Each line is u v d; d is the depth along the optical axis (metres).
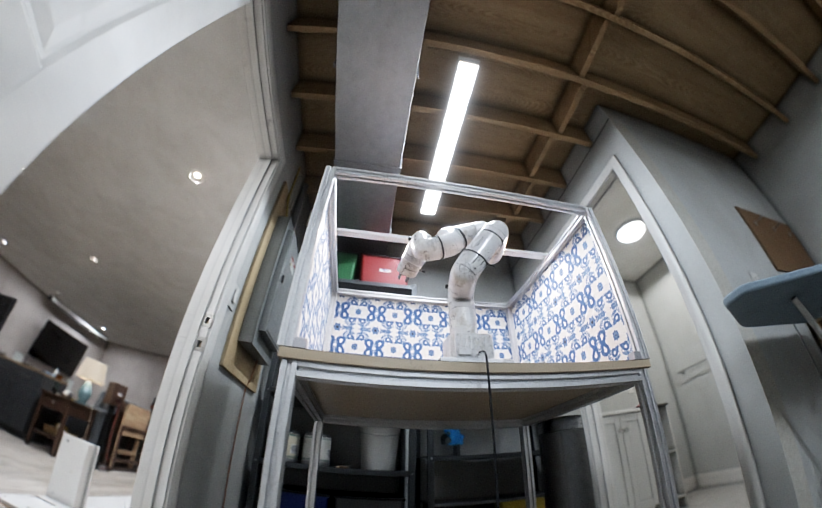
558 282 1.373
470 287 0.882
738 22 1.271
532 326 1.548
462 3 1.491
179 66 1.512
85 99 0.385
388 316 1.686
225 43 1.447
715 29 1.353
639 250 2.880
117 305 4.267
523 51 1.689
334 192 1.125
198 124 1.843
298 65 1.769
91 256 3.109
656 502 1.516
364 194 2.090
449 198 2.560
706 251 1.126
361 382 0.661
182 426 0.856
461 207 2.516
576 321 1.199
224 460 1.174
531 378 0.728
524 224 2.909
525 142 2.210
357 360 0.680
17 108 0.252
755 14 1.194
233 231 1.371
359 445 1.976
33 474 1.038
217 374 1.161
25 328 3.727
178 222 2.619
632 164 1.584
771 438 0.635
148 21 0.472
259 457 1.457
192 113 1.773
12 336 3.409
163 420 0.835
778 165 1.678
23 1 0.198
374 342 1.581
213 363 1.127
